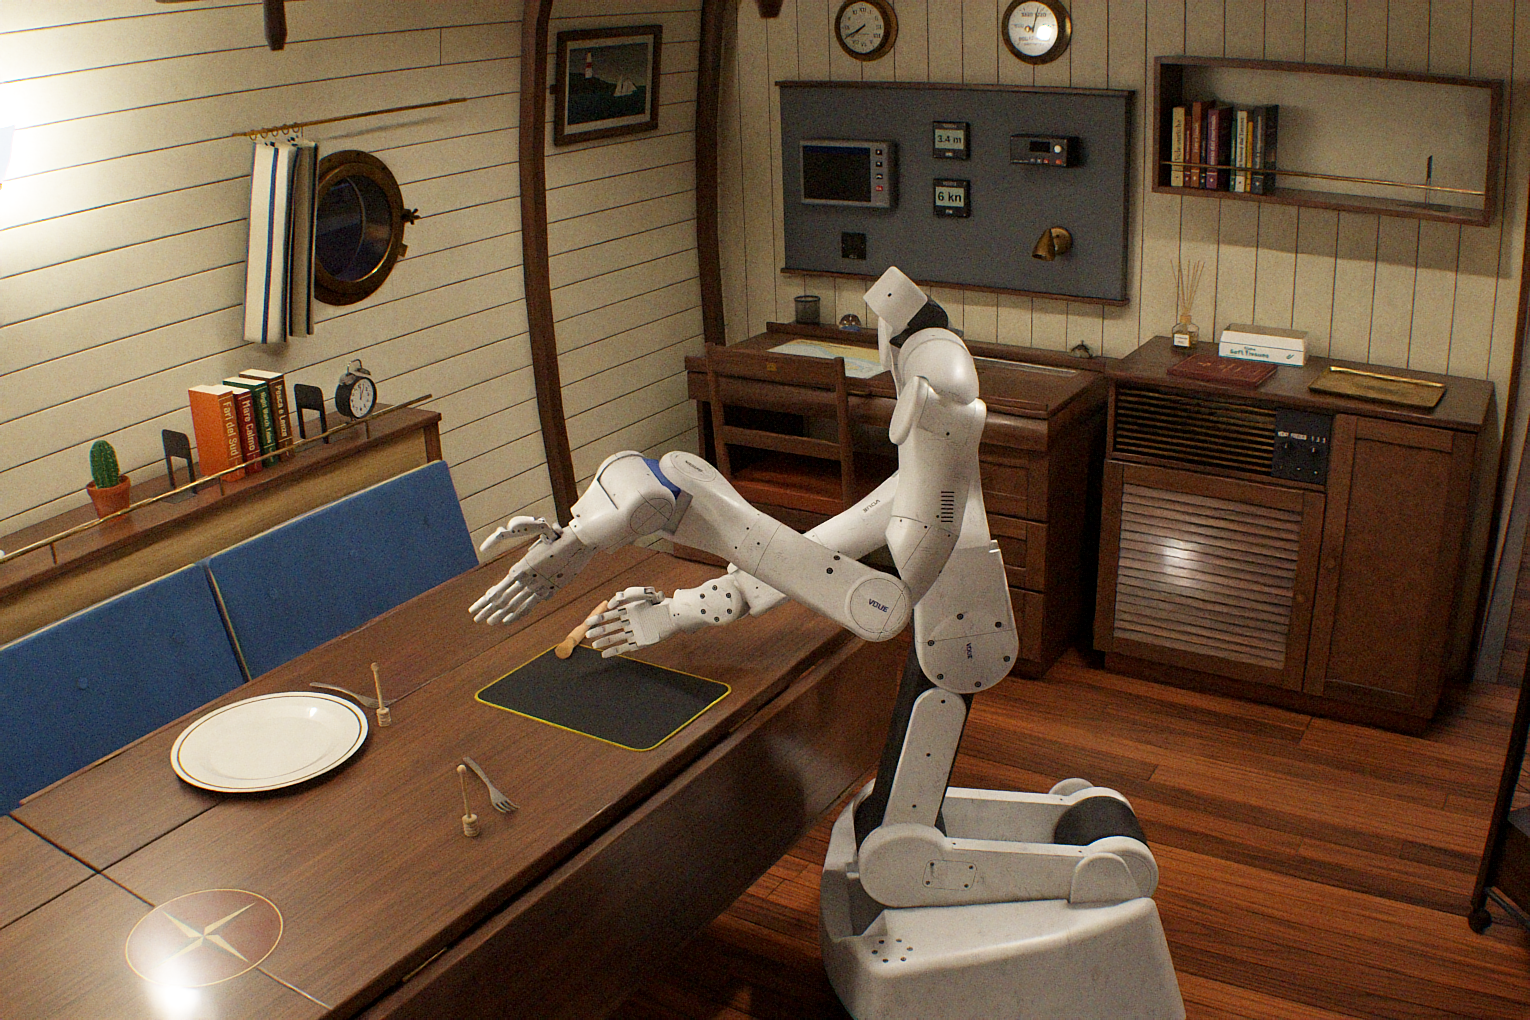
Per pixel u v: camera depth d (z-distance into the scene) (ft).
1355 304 11.586
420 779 6.632
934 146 12.970
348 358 10.734
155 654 8.178
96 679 7.818
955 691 7.053
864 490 12.839
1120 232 12.368
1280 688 11.821
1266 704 11.915
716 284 14.654
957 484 5.928
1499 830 8.447
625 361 13.768
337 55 9.827
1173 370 11.349
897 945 7.181
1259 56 11.297
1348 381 11.091
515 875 5.883
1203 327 12.420
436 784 6.588
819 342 13.728
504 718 7.201
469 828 6.146
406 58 10.432
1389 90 10.757
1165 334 12.640
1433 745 11.059
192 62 8.735
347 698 7.433
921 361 6.129
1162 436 12.187
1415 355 11.438
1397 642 10.929
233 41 8.964
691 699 7.338
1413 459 10.389
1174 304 12.496
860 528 7.493
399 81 10.448
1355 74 10.264
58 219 8.207
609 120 12.796
